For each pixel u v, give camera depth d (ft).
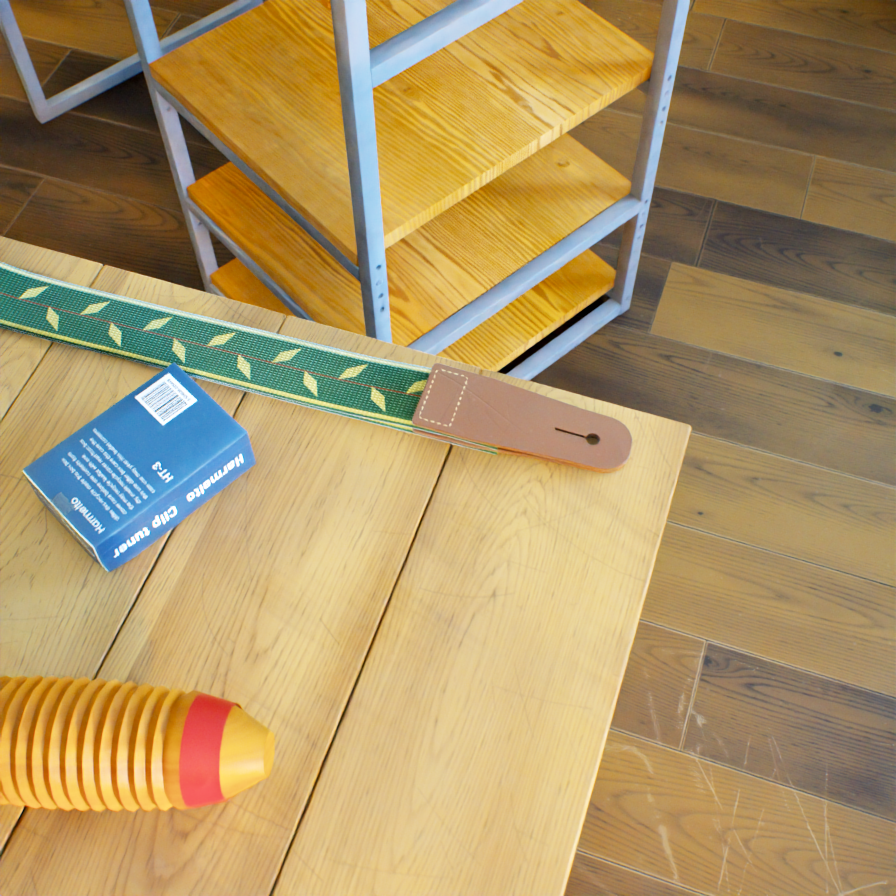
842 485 5.510
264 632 2.315
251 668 2.274
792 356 5.924
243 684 2.257
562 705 2.226
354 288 5.114
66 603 2.354
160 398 2.467
